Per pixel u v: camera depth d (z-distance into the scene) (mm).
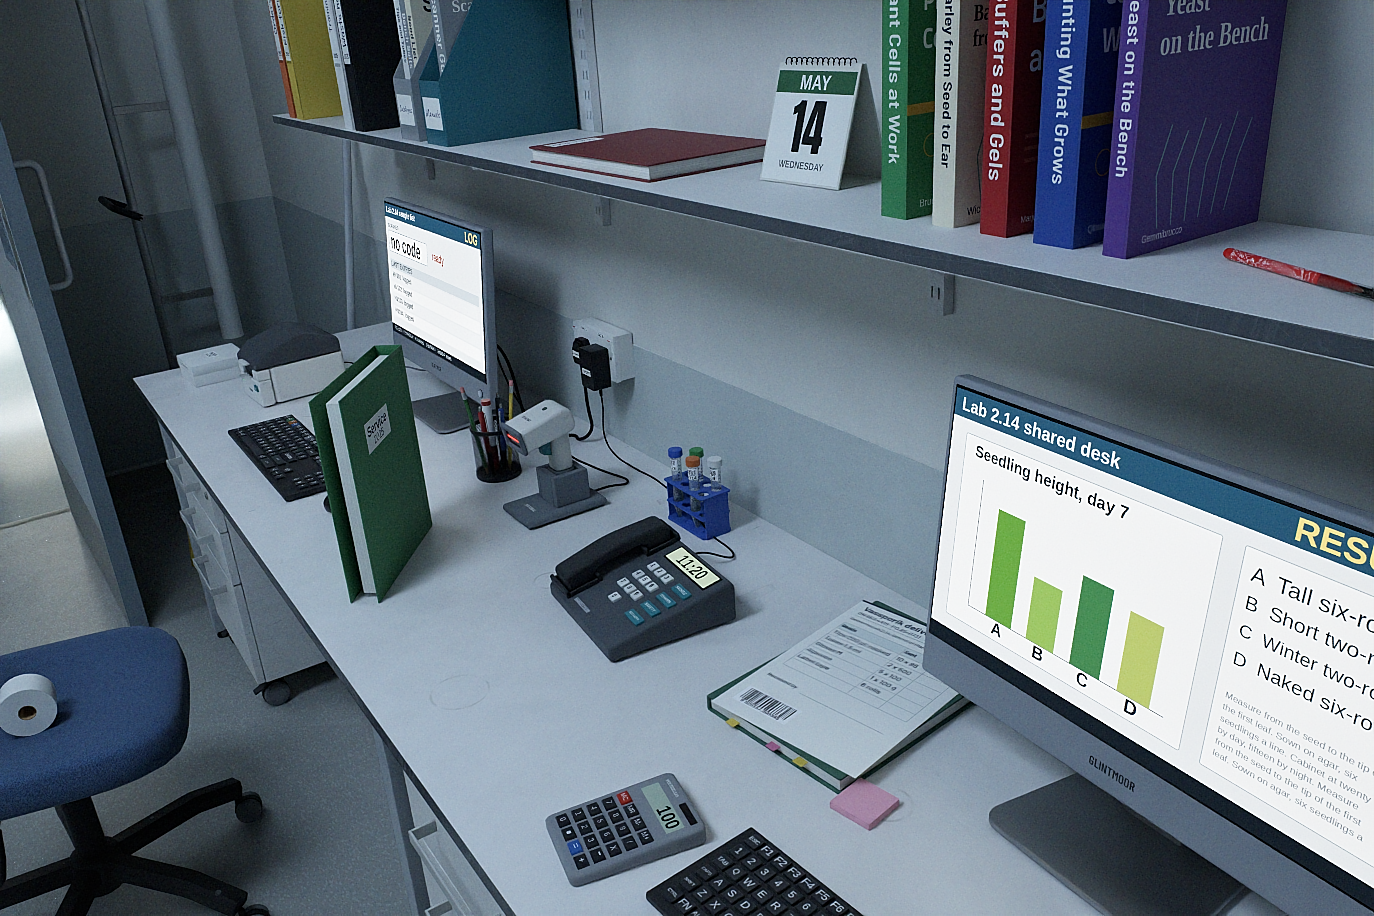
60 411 2933
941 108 990
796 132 1275
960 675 1183
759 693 1319
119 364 3765
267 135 3721
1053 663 1065
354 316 3091
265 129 3722
